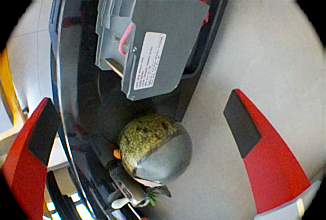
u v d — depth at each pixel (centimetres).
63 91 16.9
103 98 22.4
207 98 39.9
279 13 20.0
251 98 31.2
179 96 37.0
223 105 37.0
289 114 25.0
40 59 72.4
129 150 25.8
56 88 83.8
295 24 18.2
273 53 24.6
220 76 35.6
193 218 55.7
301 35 18.1
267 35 24.2
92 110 22.2
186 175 52.6
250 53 28.5
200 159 46.3
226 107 8.6
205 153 44.4
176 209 62.9
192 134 46.5
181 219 62.4
